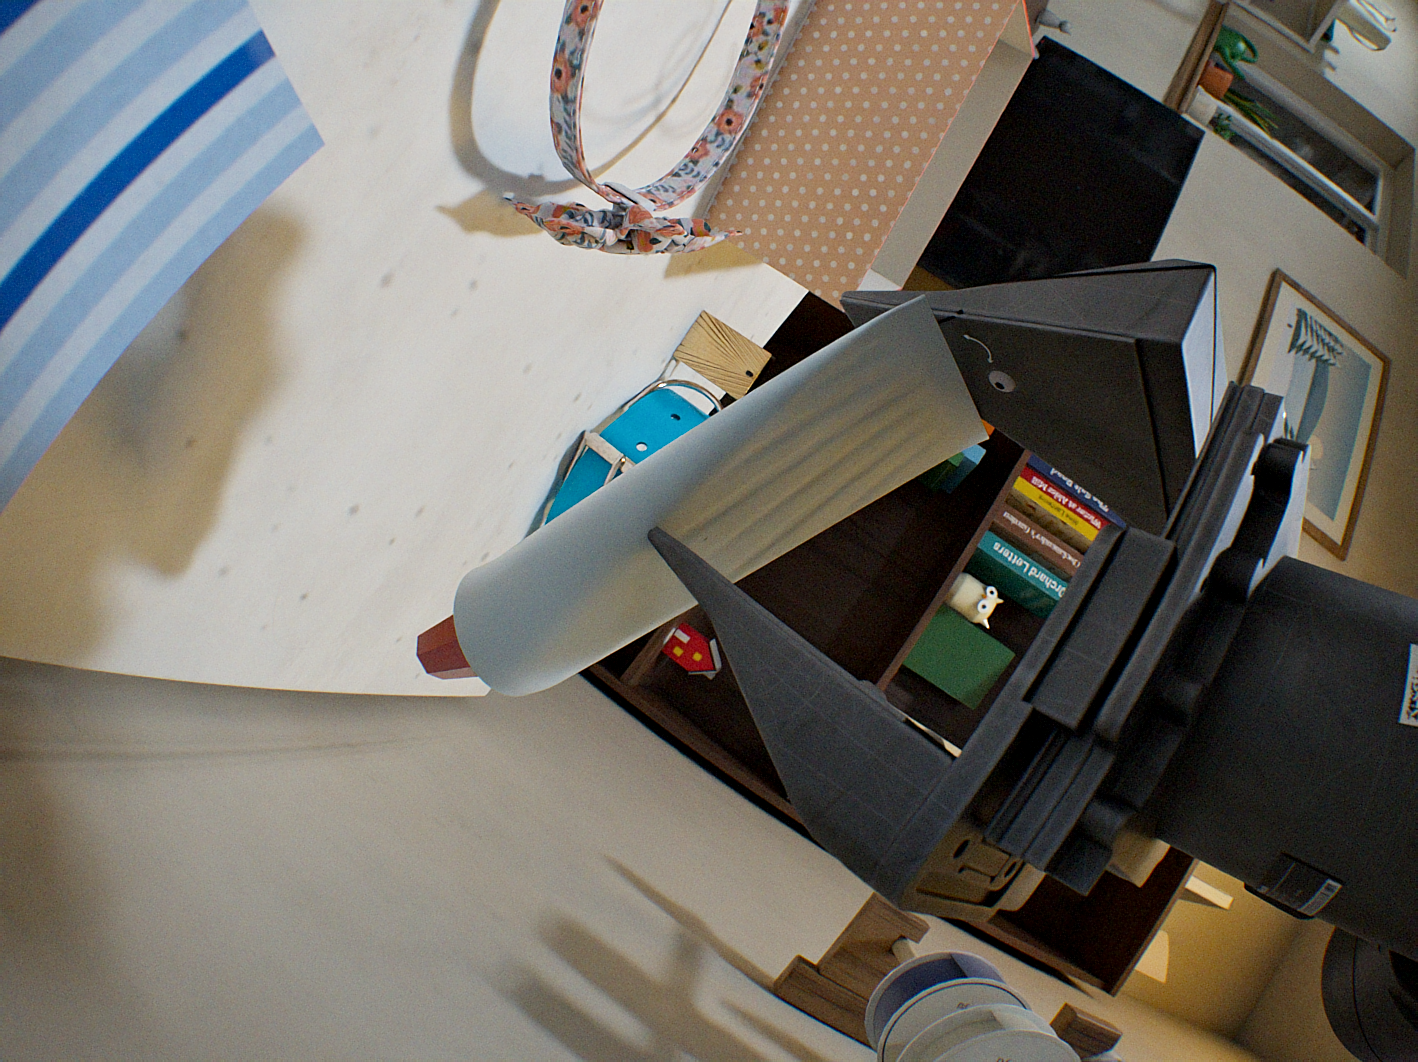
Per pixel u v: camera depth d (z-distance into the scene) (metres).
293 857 0.195
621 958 0.301
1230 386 0.104
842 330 1.432
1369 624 0.082
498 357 0.309
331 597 0.284
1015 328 0.130
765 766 1.308
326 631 0.293
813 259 0.387
